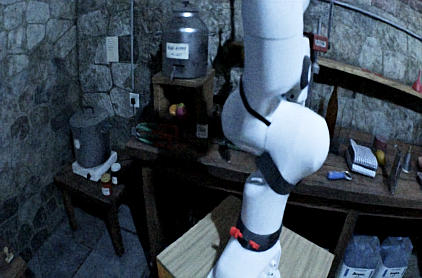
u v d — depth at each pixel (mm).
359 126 1375
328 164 1021
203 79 1217
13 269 811
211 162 1007
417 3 935
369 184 882
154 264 1397
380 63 1200
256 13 336
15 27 1093
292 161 445
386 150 1158
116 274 1483
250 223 545
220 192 1838
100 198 1435
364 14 1146
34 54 1324
